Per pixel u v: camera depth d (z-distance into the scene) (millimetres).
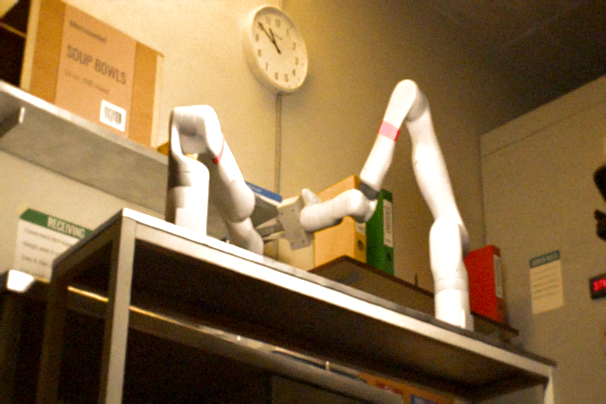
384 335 2418
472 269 4041
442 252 2657
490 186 4441
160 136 3232
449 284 2617
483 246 4378
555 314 4007
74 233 2903
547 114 4302
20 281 2035
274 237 3054
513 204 4315
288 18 3784
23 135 2734
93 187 2994
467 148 4494
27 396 2670
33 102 2601
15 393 2648
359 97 4031
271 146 3589
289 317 2322
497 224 4354
